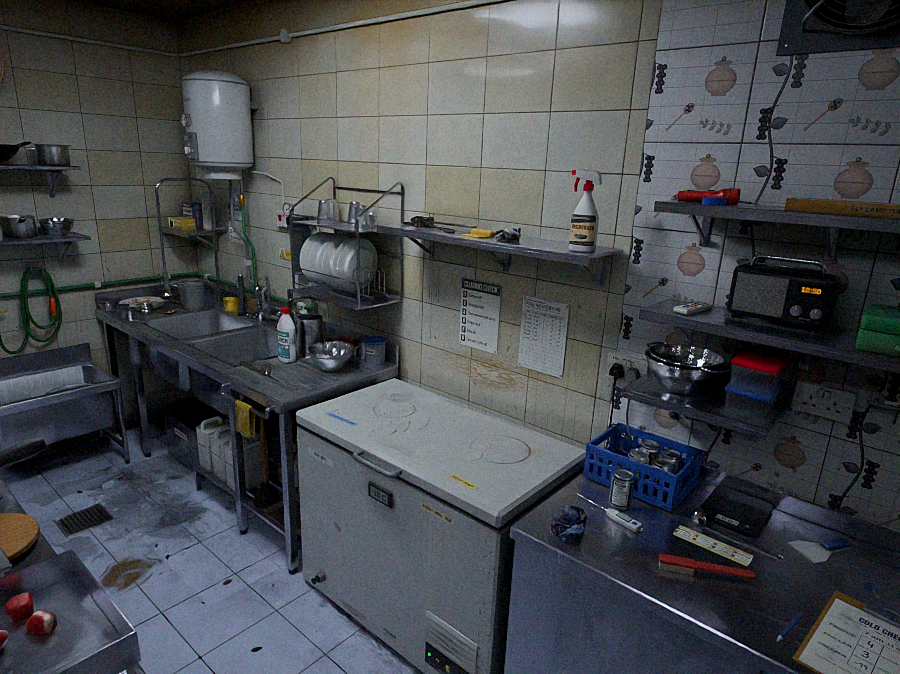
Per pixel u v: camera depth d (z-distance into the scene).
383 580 2.193
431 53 2.381
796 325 1.601
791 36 1.569
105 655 0.742
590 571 1.514
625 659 1.520
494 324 2.437
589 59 1.953
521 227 2.260
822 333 1.572
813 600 1.426
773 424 1.598
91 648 0.794
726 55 1.684
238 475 2.826
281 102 3.098
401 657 2.251
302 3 2.835
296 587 2.593
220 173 3.183
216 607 2.461
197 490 3.292
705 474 1.934
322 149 2.953
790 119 1.613
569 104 2.031
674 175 1.845
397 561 2.111
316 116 2.932
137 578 2.606
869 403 1.574
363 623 2.345
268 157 3.277
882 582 1.500
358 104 2.718
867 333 1.409
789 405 1.736
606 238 2.038
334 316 3.164
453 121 2.375
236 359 3.289
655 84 1.829
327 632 2.355
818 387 1.664
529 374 2.374
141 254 3.788
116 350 3.802
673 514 1.759
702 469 1.938
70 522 3.051
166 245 3.895
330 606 2.492
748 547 1.618
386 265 2.809
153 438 3.877
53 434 3.216
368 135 2.715
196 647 2.258
